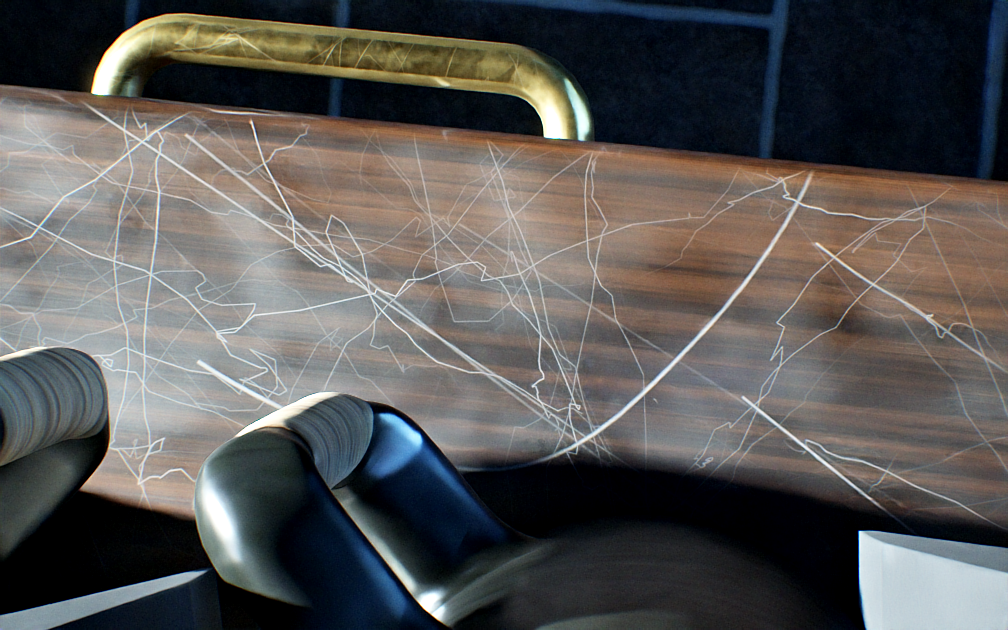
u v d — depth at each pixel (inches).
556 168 11.96
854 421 11.87
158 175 12.16
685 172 11.91
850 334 11.85
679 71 46.21
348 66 16.25
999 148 45.67
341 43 16.22
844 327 11.85
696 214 11.89
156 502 12.26
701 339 11.93
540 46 46.46
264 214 12.12
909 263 11.80
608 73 46.36
